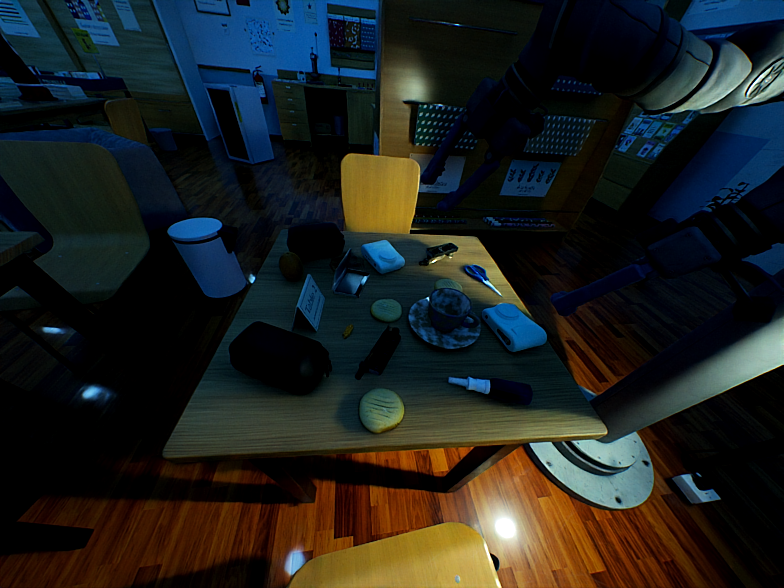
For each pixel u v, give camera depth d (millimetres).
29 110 1727
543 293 1869
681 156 2703
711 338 618
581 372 1363
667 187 2948
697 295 2011
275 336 364
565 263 2225
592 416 392
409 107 1805
